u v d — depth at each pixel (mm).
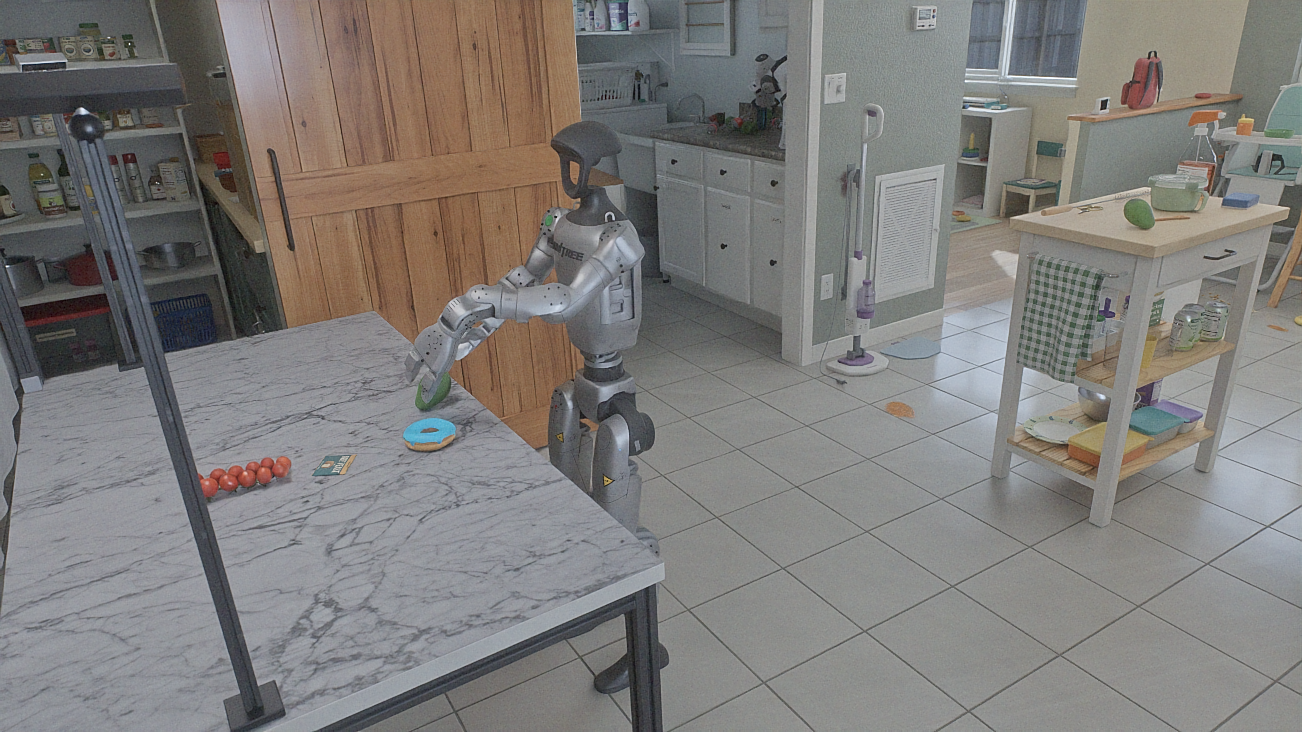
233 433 1741
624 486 1880
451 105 2690
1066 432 2859
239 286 4031
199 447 1689
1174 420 2774
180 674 1093
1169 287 2393
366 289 2731
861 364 3824
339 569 1290
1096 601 2316
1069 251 2504
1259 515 2659
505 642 1154
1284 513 2663
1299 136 4404
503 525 1383
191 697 1054
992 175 6289
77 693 1069
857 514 2759
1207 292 4623
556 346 3164
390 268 2751
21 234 4221
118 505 1493
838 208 3735
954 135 3970
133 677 1091
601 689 2074
